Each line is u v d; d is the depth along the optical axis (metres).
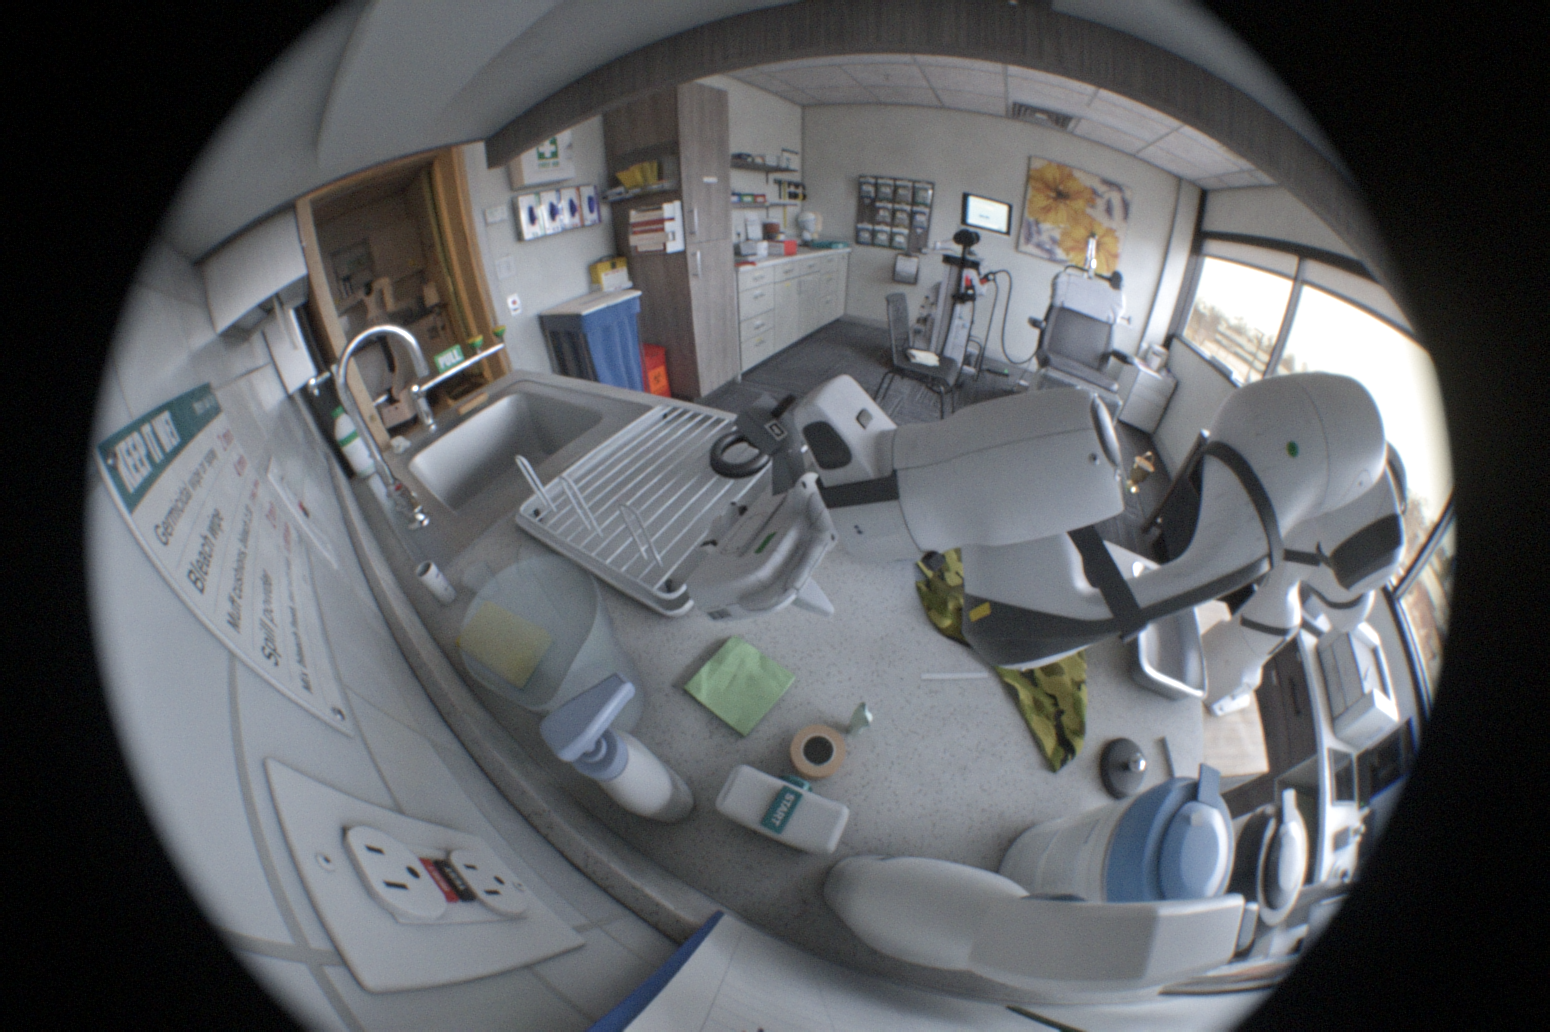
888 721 0.331
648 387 2.312
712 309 2.254
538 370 1.970
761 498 0.340
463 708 0.238
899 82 1.710
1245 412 0.128
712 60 0.119
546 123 0.177
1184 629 0.345
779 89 2.131
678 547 0.484
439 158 1.355
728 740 0.322
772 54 0.110
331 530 0.281
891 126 2.458
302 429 0.392
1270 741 0.423
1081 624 0.207
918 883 0.125
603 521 0.519
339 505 0.430
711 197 1.778
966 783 0.281
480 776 0.189
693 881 0.232
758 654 0.379
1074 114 1.268
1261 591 0.304
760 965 0.113
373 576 0.319
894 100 2.155
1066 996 0.106
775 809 0.201
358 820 0.053
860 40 0.089
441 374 0.774
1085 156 1.732
